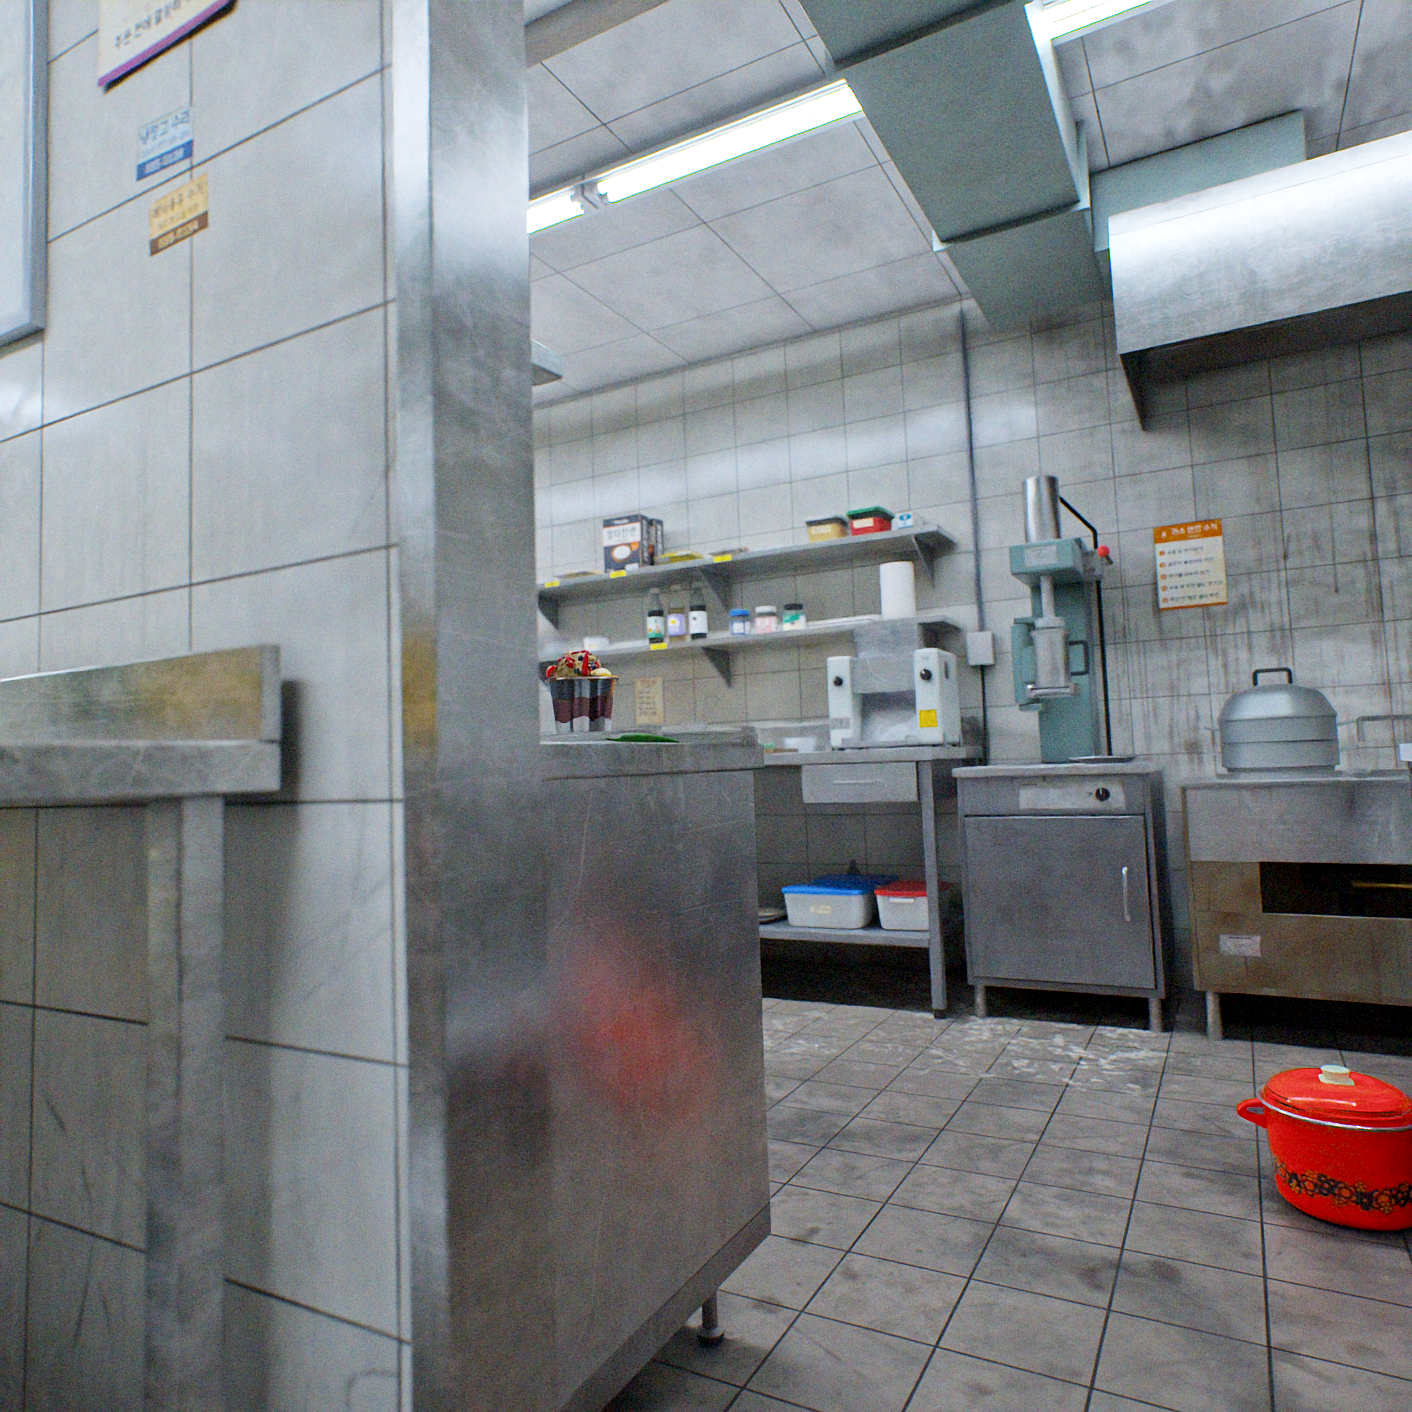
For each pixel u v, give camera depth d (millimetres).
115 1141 914
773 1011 3244
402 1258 734
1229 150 2872
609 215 3203
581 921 1085
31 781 629
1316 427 3243
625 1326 1104
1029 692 3170
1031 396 3696
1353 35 2519
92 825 956
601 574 4264
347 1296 759
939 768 3337
